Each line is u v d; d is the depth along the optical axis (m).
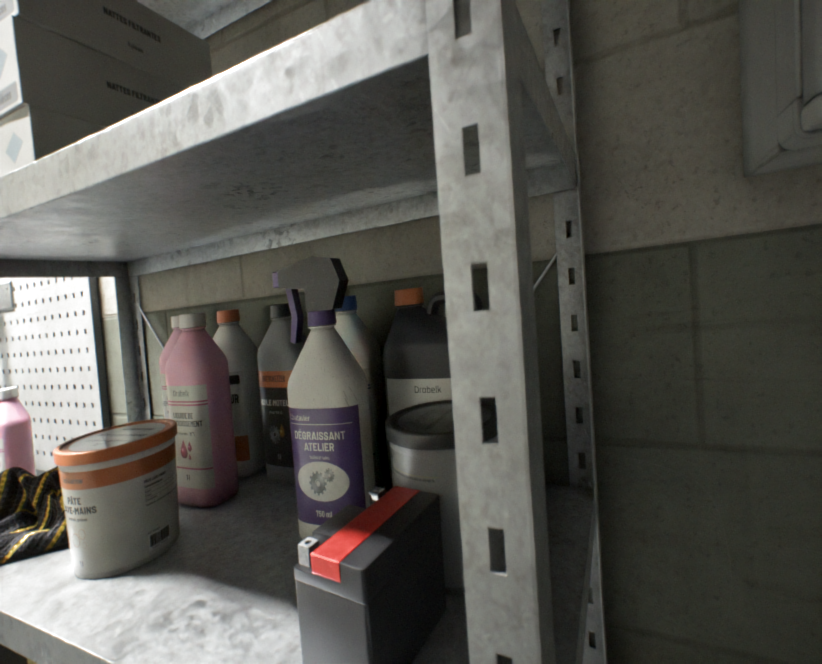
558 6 0.552
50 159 0.360
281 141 0.381
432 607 0.359
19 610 0.451
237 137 0.275
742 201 0.484
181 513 0.627
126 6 0.534
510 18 0.201
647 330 0.534
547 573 0.218
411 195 0.650
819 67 0.309
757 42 0.421
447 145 0.199
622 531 0.561
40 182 0.370
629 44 0.524
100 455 0.477
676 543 0.534
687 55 0.499
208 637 0.379
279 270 0.520
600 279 0.555
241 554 0.503
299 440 0.505
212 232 0.762
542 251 0.585
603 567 0.574
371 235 0.706
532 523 0.192
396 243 0.686
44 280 1.148
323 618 0.307
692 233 0.507
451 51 0.195
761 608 0.500
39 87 0.452
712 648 0.524
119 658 0.368
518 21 0.236
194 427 0.631
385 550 0.306
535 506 0.198
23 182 0.382
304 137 0.378
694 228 0.506
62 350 1.129
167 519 0.531
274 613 0.400
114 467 0.485
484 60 0.189
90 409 1.086
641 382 0.540
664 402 0.530
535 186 0.576
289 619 0.390
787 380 0.476
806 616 0.483
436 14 0.197
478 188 0.194
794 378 0.474
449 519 0.393
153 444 0.511
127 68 0.532
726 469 0.506
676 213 0.513
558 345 0.583
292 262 0.785
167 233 0.726
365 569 0.286
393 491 0.393
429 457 0.392
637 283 0.536
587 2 0.542
